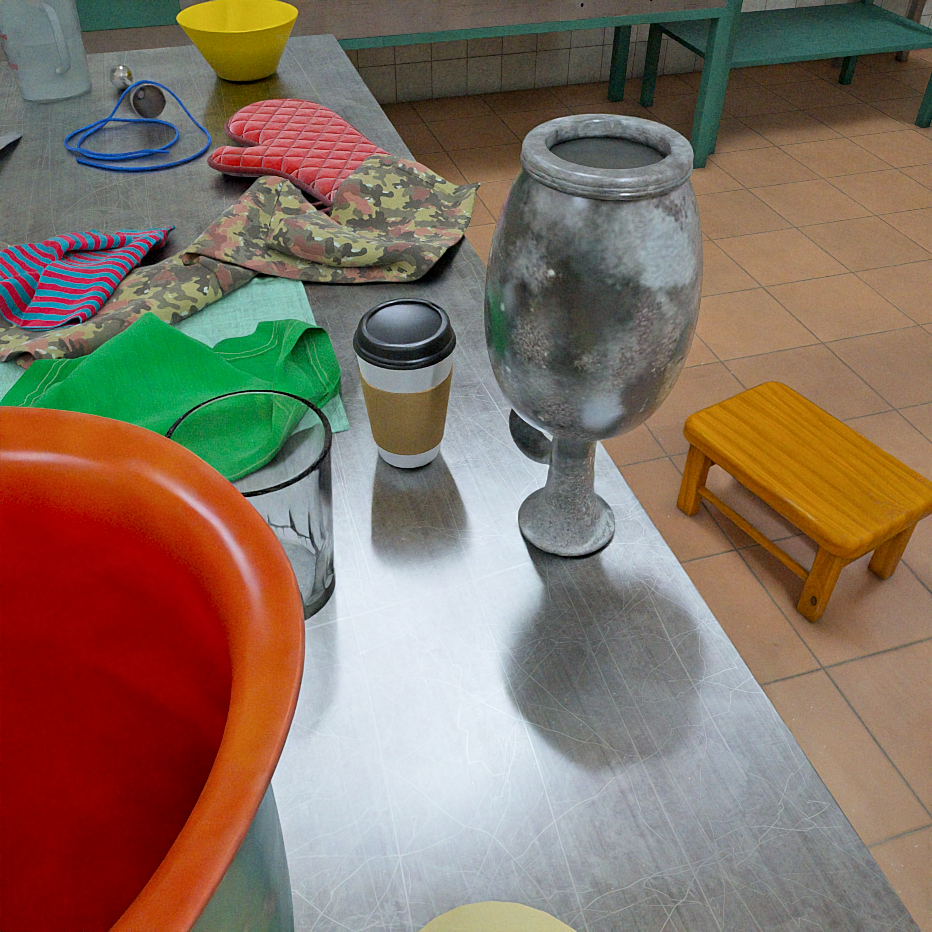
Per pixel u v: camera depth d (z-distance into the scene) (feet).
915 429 6.905
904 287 8.516
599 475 2.056
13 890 1.148
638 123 1.459
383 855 1.391
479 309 2.593
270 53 3.946
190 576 0.785
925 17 13.684
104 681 1.019
